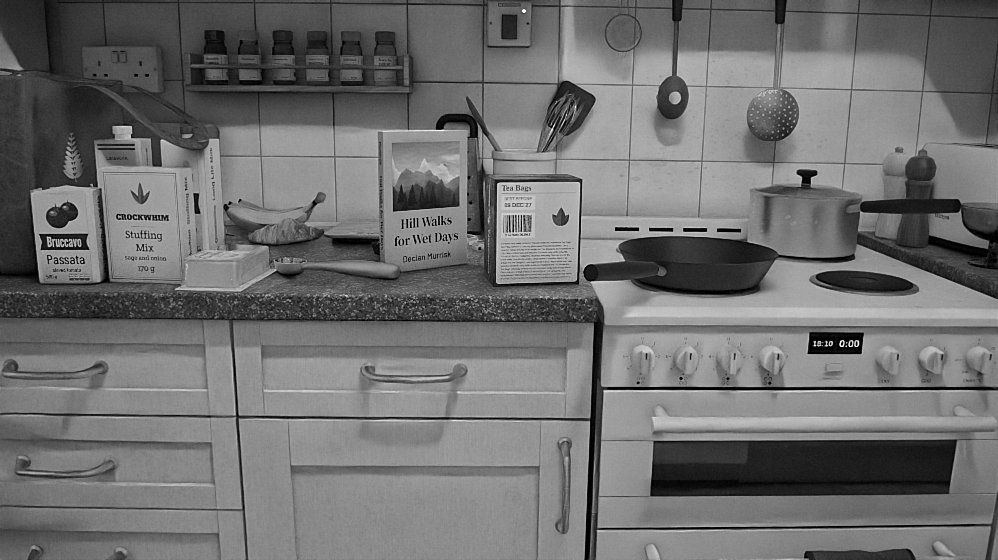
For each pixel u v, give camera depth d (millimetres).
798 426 1085
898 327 1126
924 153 1485
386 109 1634
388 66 1549
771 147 1665
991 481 1176
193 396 1134
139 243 1126
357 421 1146
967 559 1141
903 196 1583
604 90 1635
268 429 1146
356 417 1155
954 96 1650
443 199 1252
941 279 1322
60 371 1130
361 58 1571
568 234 1147
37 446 1154
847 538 1190
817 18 1612
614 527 1178
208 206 1329
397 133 1184
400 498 1181
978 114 1659
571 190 1134
